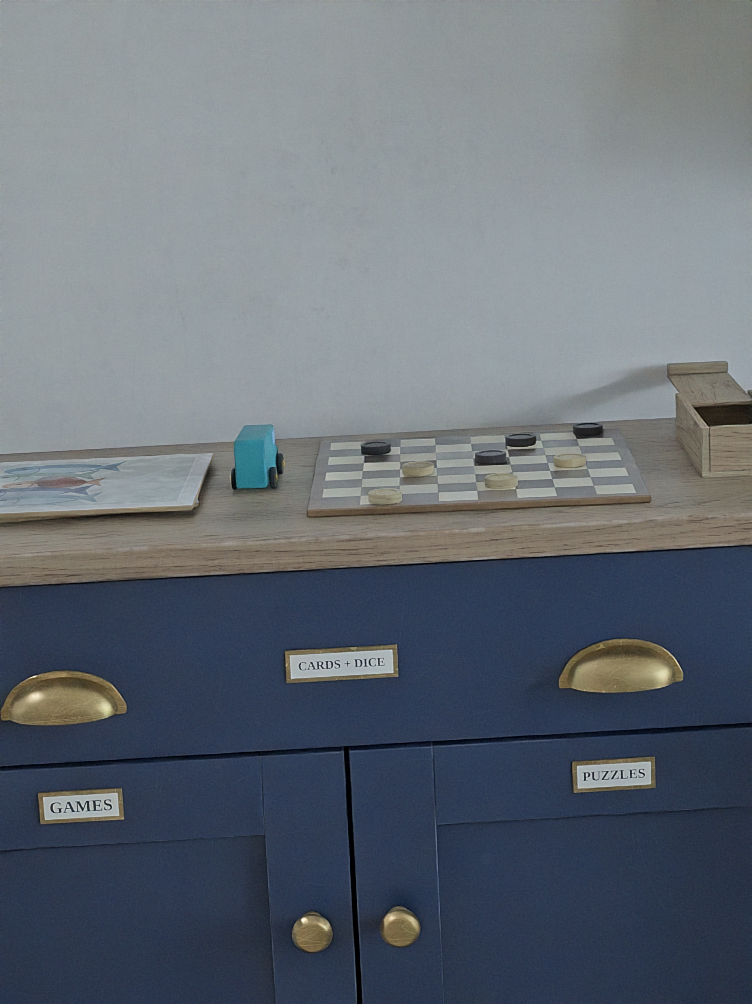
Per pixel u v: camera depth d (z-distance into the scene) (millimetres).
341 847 1899
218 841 1902
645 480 1969
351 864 2319
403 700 1872
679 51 2186
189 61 2171
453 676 1869
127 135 2184
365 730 1877
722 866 1925
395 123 2191
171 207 2201
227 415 2249
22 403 2239
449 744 1885
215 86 2177
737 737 1891
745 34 2185
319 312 2230
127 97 2176
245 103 2182
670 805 1903
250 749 1877
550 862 1918
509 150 2201
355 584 1849
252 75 2176
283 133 2189
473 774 1890
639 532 1836
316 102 2184
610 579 1856
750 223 2227
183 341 2231
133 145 2186
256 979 1932
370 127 2191
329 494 1944
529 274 2229
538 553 1836
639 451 2089
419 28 2172
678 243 2228
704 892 1930
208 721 1870
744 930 1939
